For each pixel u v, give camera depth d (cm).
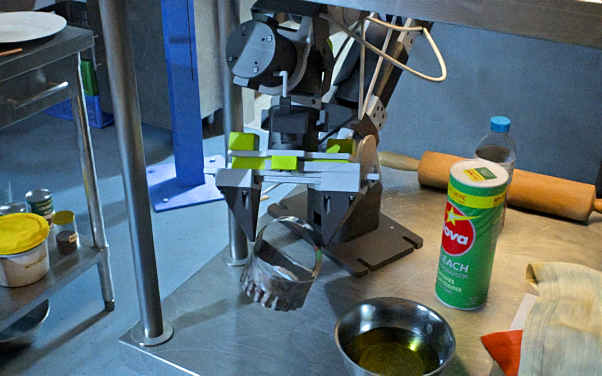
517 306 89.6
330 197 78.1
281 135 77.2
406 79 202.7
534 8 44.4
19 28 182.5
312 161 79.0
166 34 263.0
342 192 77.1
